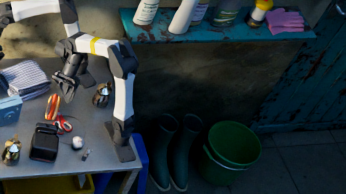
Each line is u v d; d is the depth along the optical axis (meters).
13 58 2.975
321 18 3.218
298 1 3.078
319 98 3.805
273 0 3.040
